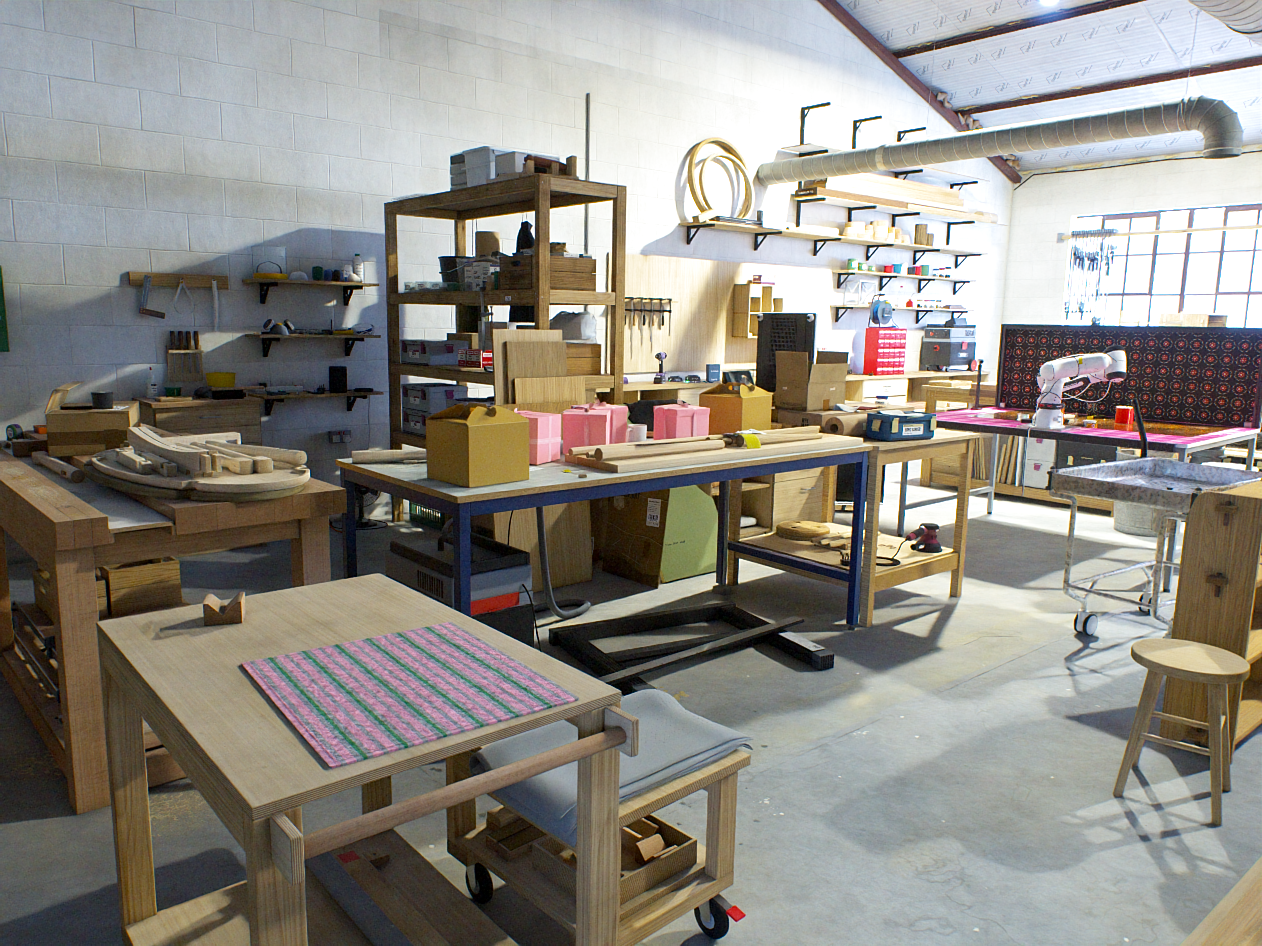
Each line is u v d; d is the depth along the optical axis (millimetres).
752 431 4054
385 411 6605
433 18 6431
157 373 5611
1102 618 4604
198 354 5714
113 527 2525
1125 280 10866
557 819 1827
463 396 6177
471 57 6656
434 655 1664
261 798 1169
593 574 5245
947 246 10917
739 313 8658
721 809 2099
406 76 6363
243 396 5561
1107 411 6433
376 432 6583
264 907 1176
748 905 2290
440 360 6028
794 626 4404
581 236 7496
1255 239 9830
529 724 1413
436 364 6013
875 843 2573
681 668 3846
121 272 5413
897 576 4533
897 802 2796
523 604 3530
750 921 2229
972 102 10269
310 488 2942
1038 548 6040
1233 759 3113
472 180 5413
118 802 1863
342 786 1223
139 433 3285
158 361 5606
